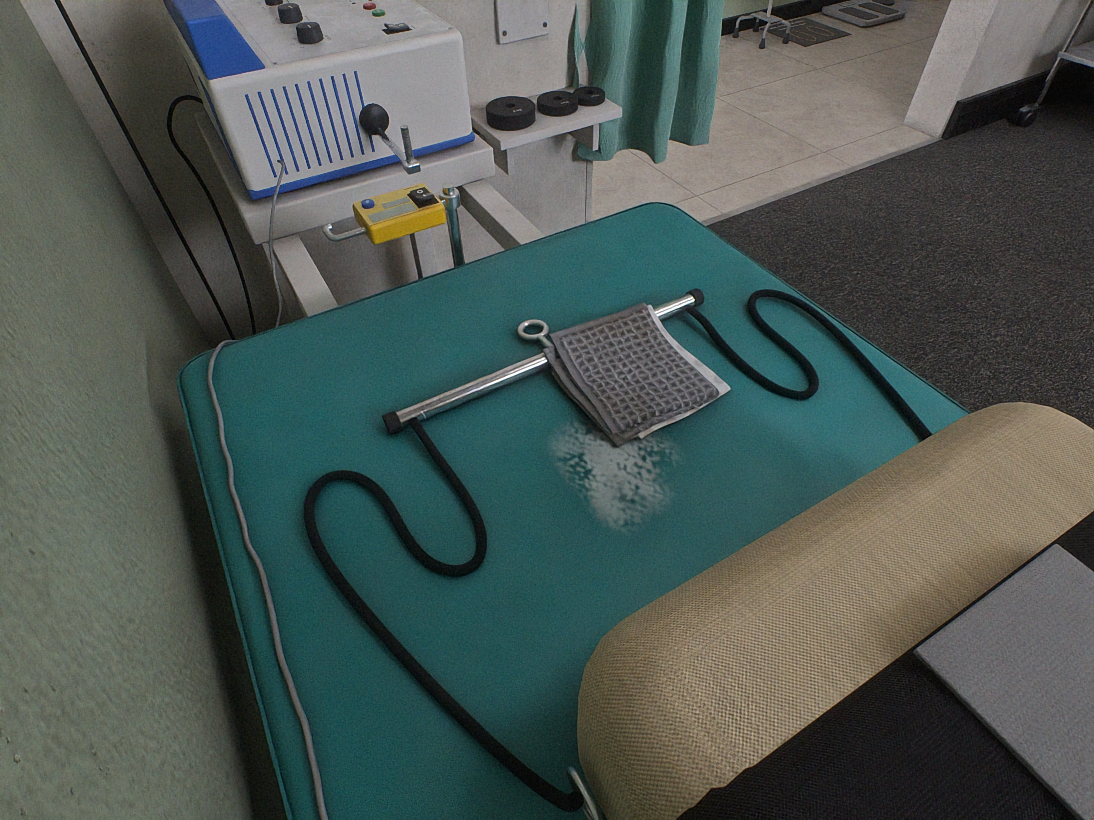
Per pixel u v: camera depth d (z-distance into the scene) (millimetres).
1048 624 271
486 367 620
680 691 267
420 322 672
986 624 271
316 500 519
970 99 2287
